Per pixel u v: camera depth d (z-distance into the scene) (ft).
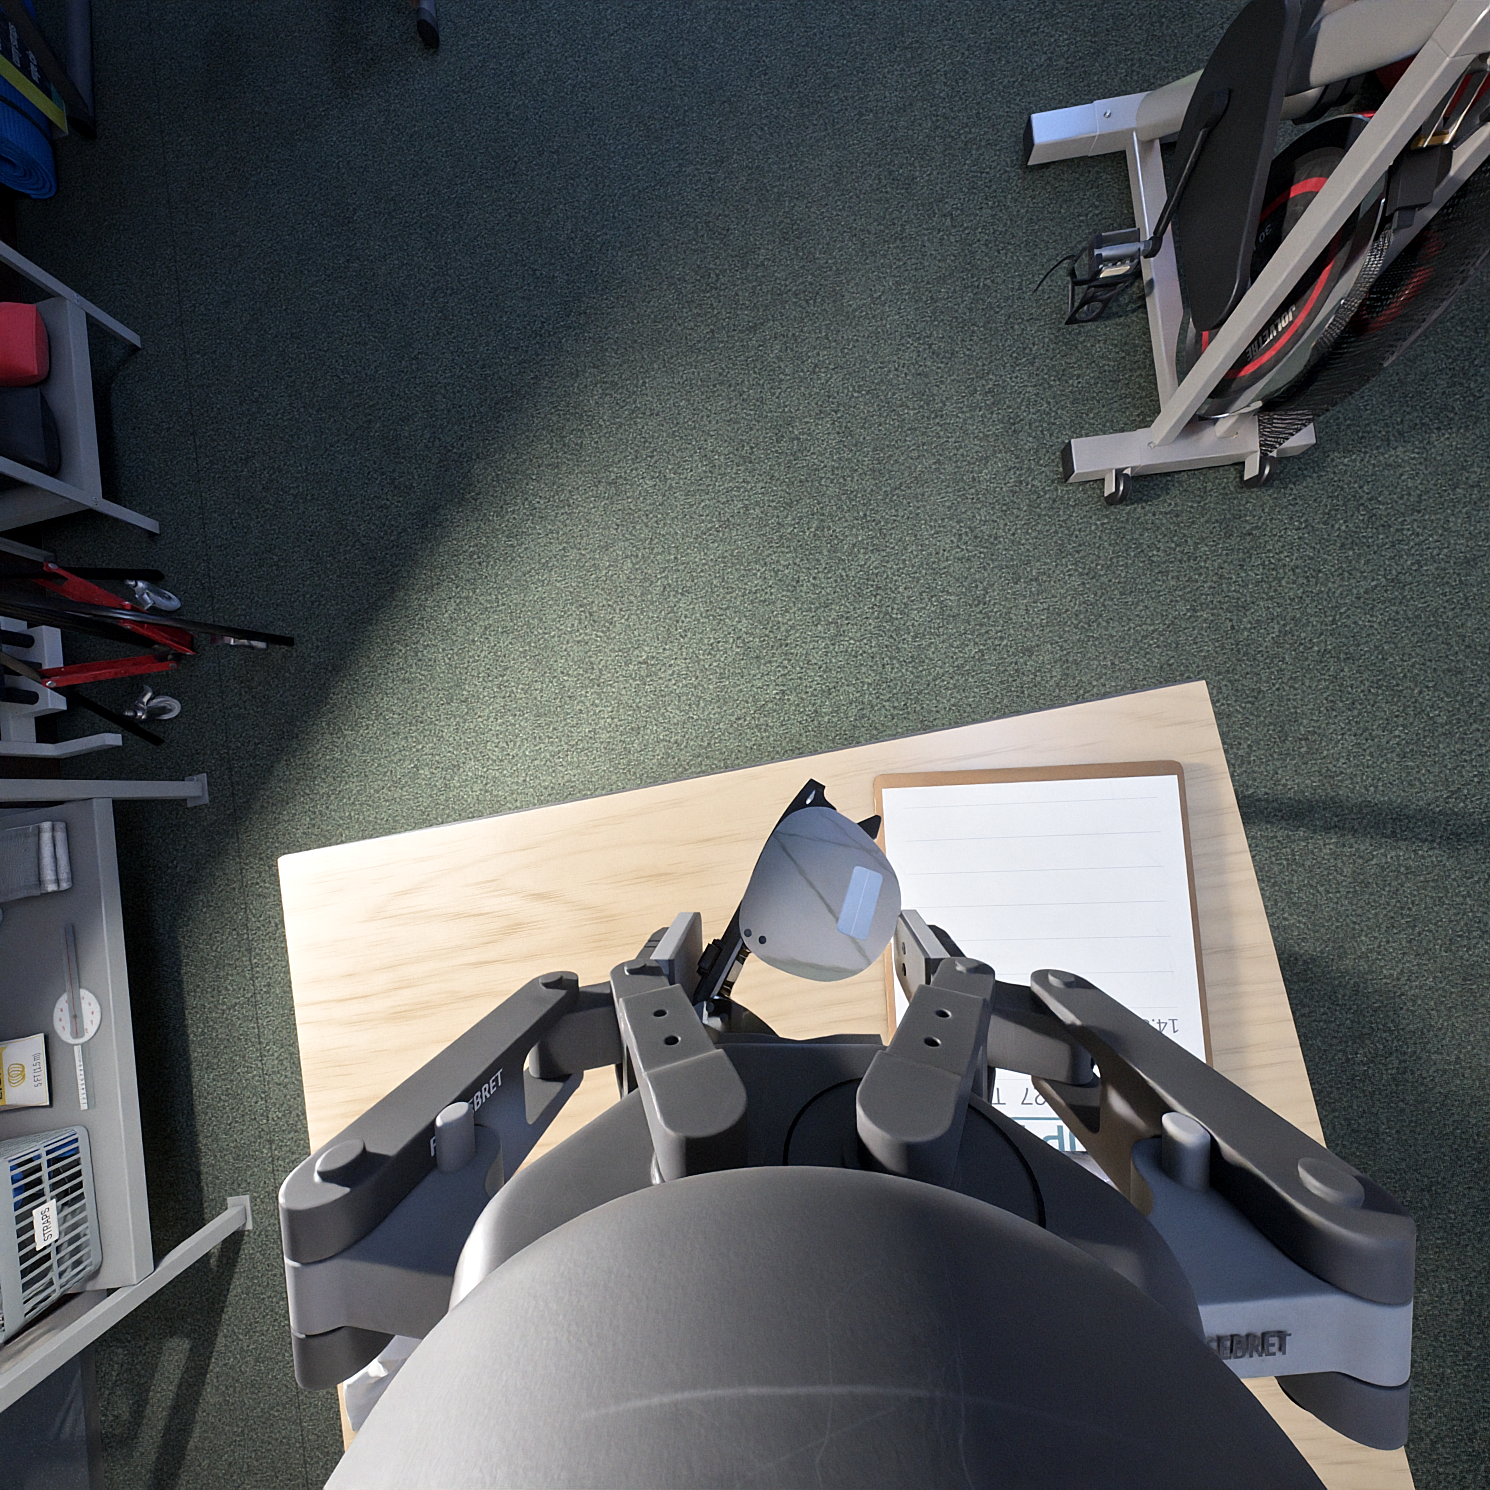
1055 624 3.633
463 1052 0.284
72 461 3.906
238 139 4.503
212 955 4.053
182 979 4.063
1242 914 1.137
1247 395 2.944
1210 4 3.805
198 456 4.343
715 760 3.790
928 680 3.688
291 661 4.148
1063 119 3.632
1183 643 3.548
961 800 1.191
